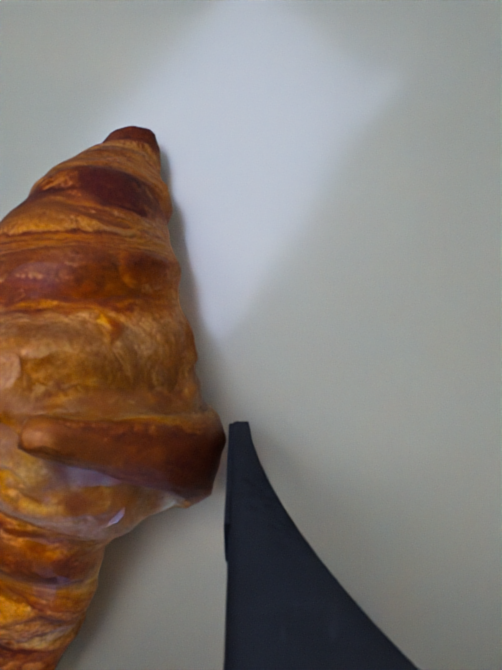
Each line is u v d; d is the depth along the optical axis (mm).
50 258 144
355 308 185
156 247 160
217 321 187
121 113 192
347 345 184
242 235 188
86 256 146
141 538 184
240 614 114
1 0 197
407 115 187
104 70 193
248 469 147
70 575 152
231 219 188
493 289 183
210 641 181
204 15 193
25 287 145
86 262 146
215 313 187
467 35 188
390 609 179
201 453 146
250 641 109
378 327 184
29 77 194
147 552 183
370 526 181
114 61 193
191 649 181
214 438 151
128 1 194
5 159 193
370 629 110
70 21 195
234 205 189
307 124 189
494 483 180
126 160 168
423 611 178
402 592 179
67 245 146
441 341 183
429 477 181
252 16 192
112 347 142
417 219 185
